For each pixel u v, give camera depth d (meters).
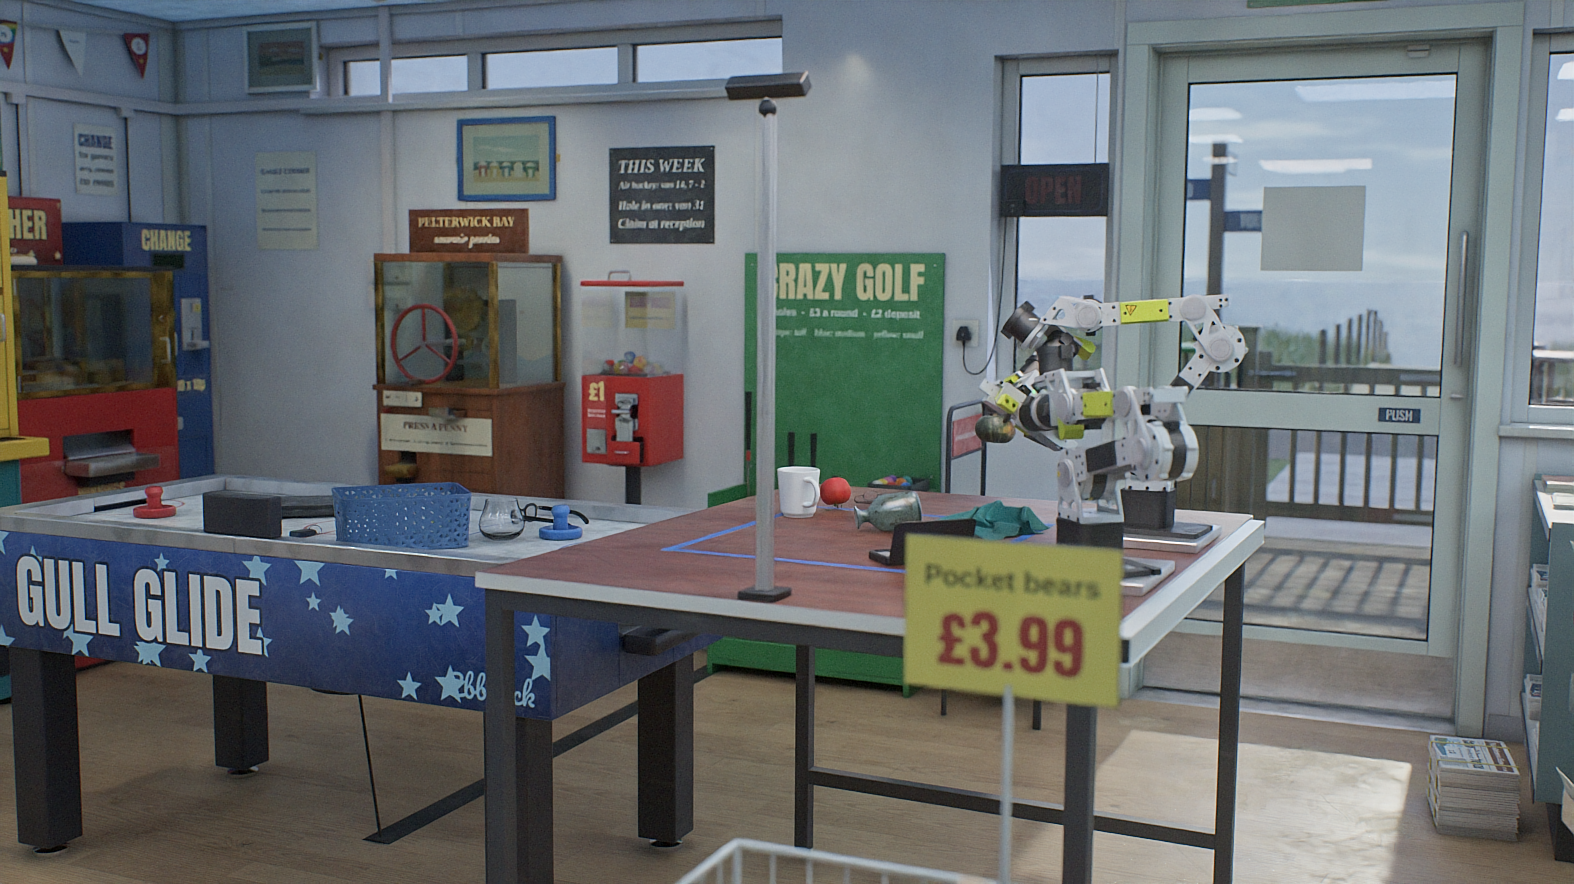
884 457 5.250
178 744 4.447
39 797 3.546
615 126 5.546
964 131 5.047
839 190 5.236
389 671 3.094
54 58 5.771
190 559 3.271
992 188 5.046
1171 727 4.690
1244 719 4.785
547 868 3.102
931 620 1.506
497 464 5.332
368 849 3.651
